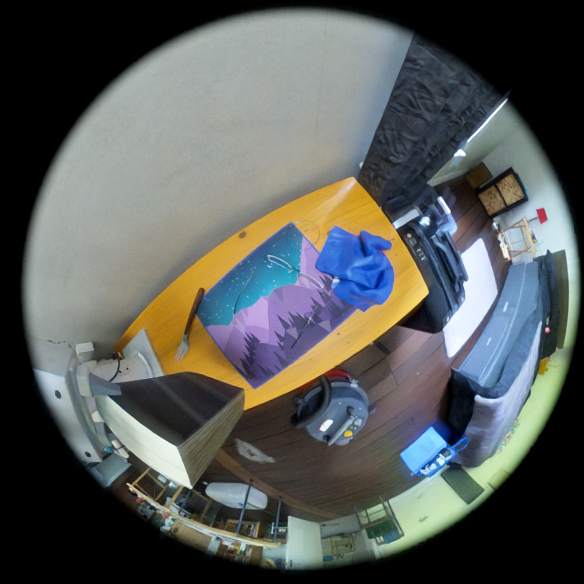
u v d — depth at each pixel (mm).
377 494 685
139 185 118
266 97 110
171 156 121
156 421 53
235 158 198
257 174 262
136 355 287
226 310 324
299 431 818
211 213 287
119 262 186
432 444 605
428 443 648
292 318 324
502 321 632
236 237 339
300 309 325
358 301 307
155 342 316
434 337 872
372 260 268
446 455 462
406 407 826
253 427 817
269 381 314
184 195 200
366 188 355
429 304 374
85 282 120
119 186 90
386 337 874
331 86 112
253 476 752
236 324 322
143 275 278
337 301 327
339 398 542
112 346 362
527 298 409
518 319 447
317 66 69
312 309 326
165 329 320
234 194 279
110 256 155
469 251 878
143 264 253
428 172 295
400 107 110
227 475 740
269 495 711
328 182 414
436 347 865
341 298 319
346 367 859
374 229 342
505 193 534
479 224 964
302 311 325
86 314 154
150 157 98
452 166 673
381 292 260
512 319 523
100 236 110
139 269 252
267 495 710
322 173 359
